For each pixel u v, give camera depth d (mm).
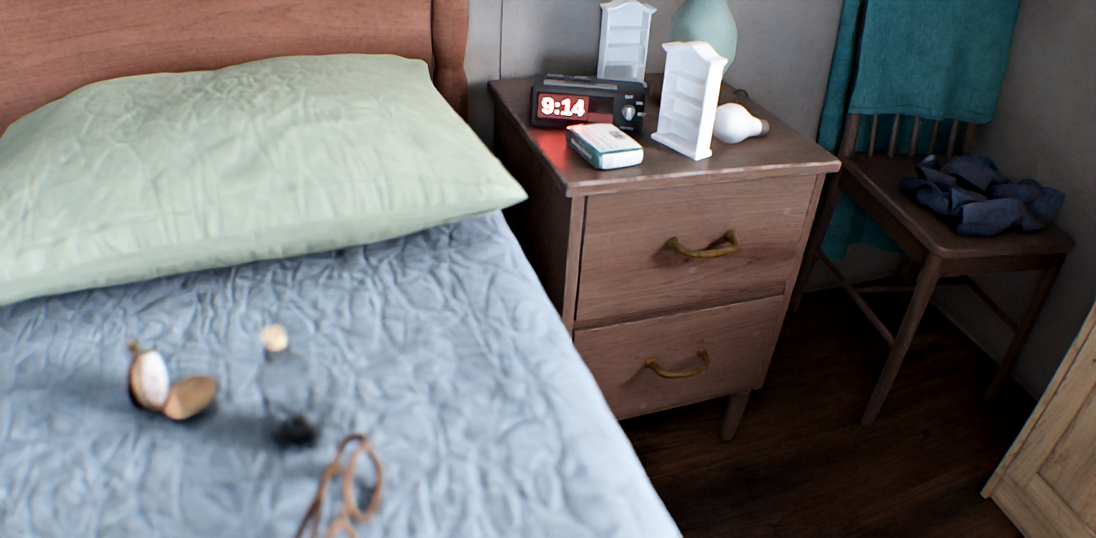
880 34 1262
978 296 1479
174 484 456
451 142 703
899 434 1373
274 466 478
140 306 622
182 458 475
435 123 717
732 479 1267
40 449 462
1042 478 1084
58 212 556
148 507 436
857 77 1304
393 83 776
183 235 595
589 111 974
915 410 1435
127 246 576
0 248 529
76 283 576
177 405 516
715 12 1007
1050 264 1235
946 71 1336
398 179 653
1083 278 1305
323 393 546
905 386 1500
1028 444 1112
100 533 411
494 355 597
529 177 1049
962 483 1260
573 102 969
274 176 617
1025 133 1401
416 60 991
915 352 1605
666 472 1277
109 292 636
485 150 722
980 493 1235
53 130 642
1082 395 990
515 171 1120
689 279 1029
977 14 1291
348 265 694
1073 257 1325
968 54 1340
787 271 1093
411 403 546
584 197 887
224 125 627
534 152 959
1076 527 1005
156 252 592
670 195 927
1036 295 1289
